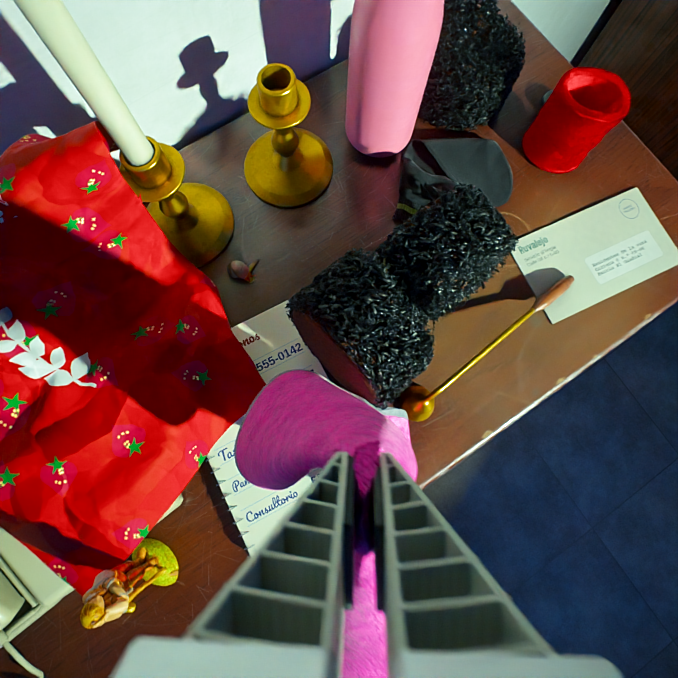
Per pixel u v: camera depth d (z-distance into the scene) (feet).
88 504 1.069
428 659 0.184
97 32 1.094
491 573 3.479
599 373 3.855
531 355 1.387
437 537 0.293
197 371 1.224
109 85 0.860
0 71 1.038
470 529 3.550
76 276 1.115
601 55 2.771
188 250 1.405
